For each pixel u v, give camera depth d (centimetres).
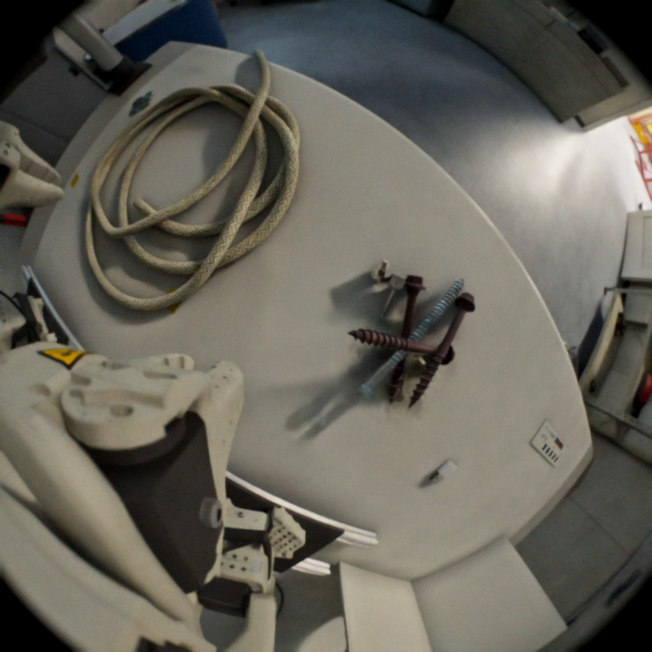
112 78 11.0
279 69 16.2
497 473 24.5
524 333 21.6
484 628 10.4
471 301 18.9
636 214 72.6
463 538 26.8
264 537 13.6
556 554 47.8
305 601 28.2
